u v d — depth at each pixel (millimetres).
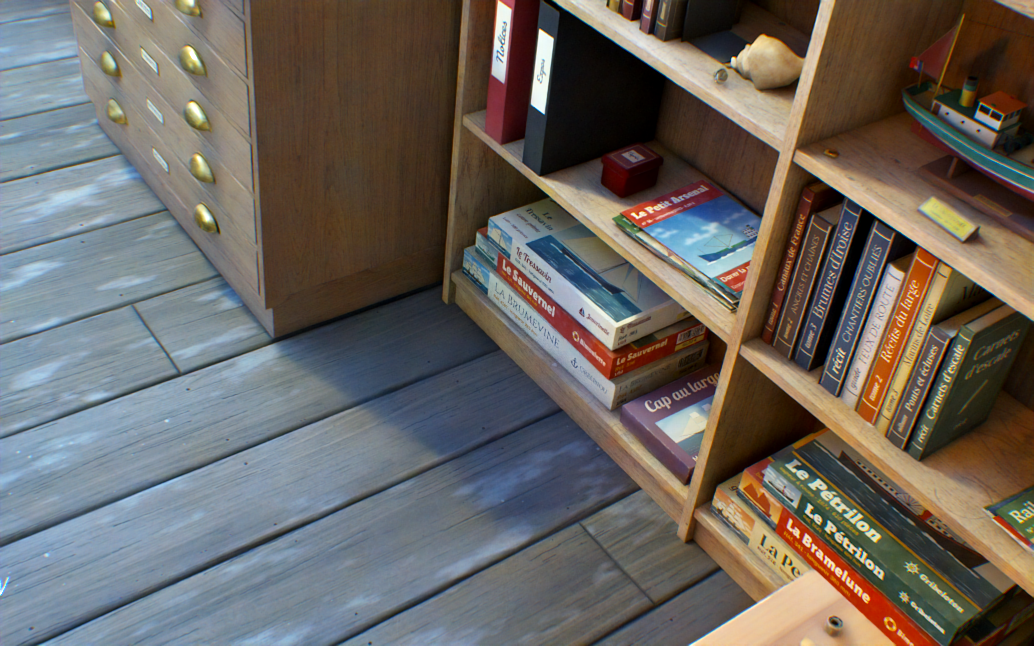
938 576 1759
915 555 1787
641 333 2208
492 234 2380
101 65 2663
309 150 2210
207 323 2458
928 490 1635
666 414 2187
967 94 1542
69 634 1851
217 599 1932
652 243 1993
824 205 1704
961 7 1674
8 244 2588
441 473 2202
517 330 2409
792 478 1885
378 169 2342
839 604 1090
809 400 1756
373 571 2011
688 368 2343
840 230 1661
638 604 2017
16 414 2201
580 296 2202
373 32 2146
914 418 1653
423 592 1988
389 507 2125
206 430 2223
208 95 2249
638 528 2150
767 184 2096
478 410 2345
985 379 1654
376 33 2151
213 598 1932
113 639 1853
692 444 2133
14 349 2335
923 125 1617
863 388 1716
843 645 1054
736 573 2069
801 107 1583
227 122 2210
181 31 2256
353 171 2305
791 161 1632
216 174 2349
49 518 2021
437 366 2432
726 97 1714
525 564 2058
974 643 1744
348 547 2044
